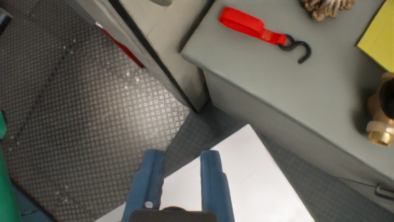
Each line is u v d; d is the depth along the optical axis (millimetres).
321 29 457
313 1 428
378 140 385
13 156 1353
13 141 1369
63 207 1271
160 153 137
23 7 1533
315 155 819
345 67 440
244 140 437
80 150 1315
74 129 1338
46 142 1344
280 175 420
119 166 1279
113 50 1392
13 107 1407
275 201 414
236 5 482
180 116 1291
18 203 1110
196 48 474
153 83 1335
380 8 448
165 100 1313
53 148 1333
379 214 1098
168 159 1257
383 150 407
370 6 454
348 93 431
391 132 347
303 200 1156
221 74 462
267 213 411
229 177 429
